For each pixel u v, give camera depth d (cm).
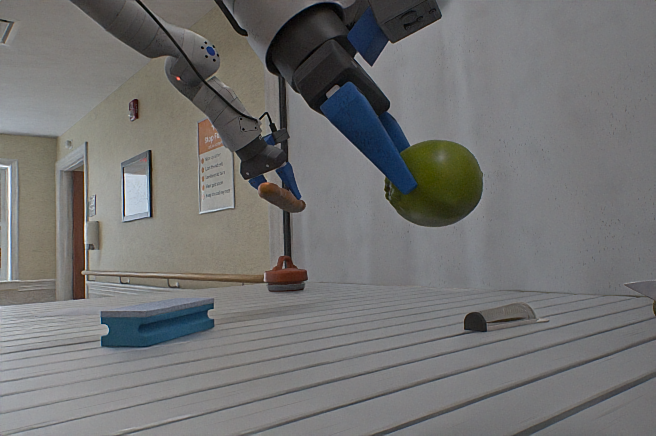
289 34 37.8
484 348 56.2
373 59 39.4
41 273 590.5
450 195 34.2
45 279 590.6
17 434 34.5
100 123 472.4
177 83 94.6
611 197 106.2
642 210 102.3
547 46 116.0
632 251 103.5
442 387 41.4
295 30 37.7
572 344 56.8
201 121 309.2
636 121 103.2
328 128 179.3
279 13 37.4
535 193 118.2
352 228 168.2
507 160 124.8
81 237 600.7
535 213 118.2
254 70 262.9
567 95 112.4
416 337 64.4
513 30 123.4
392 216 153.9
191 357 57.4
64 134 579.2
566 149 112.1
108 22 82.5
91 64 380.2
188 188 323.9
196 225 314.5
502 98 126.1
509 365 48.1
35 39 334.8
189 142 323.3
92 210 488.6
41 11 297.7
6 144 578.2
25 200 585.7
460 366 48.3
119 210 428.8
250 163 101.8
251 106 265.0
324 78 34.1
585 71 110.1
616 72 106.1
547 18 116.2
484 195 127.7
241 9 39.5
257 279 246.1
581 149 110.0
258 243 258.6
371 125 33.5
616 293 105.1
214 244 295.8
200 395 41.9
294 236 194.4
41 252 591.9
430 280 142.4
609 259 106.0
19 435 34.3
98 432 34.1
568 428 31.6
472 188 34.8
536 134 117.8
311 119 185.5
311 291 141.8
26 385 47.9
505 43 125.6
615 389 40.1
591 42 109.6
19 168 584.3
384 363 50.7
